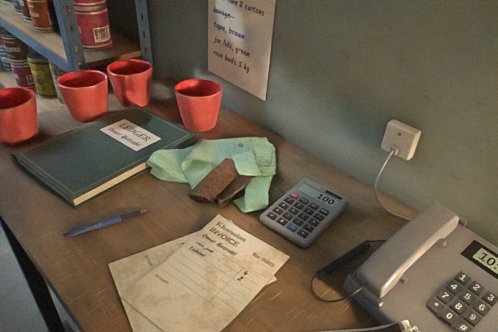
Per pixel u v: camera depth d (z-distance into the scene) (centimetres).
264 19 82.9
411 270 57.1
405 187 74.8
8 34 158.0
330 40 74.0
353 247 65.8
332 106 79.7
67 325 131.7
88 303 54.1
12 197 70.5
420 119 67.4
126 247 62.7
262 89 91.6
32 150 78.6
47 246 61.9
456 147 64.9
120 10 124.4
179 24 105.3
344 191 78.0
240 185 76.0
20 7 137.9
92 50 114.6
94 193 71.6
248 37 88.3
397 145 69.7
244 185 75.6
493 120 59.3
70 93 87.0
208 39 98.5
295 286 58.6
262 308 55.2
